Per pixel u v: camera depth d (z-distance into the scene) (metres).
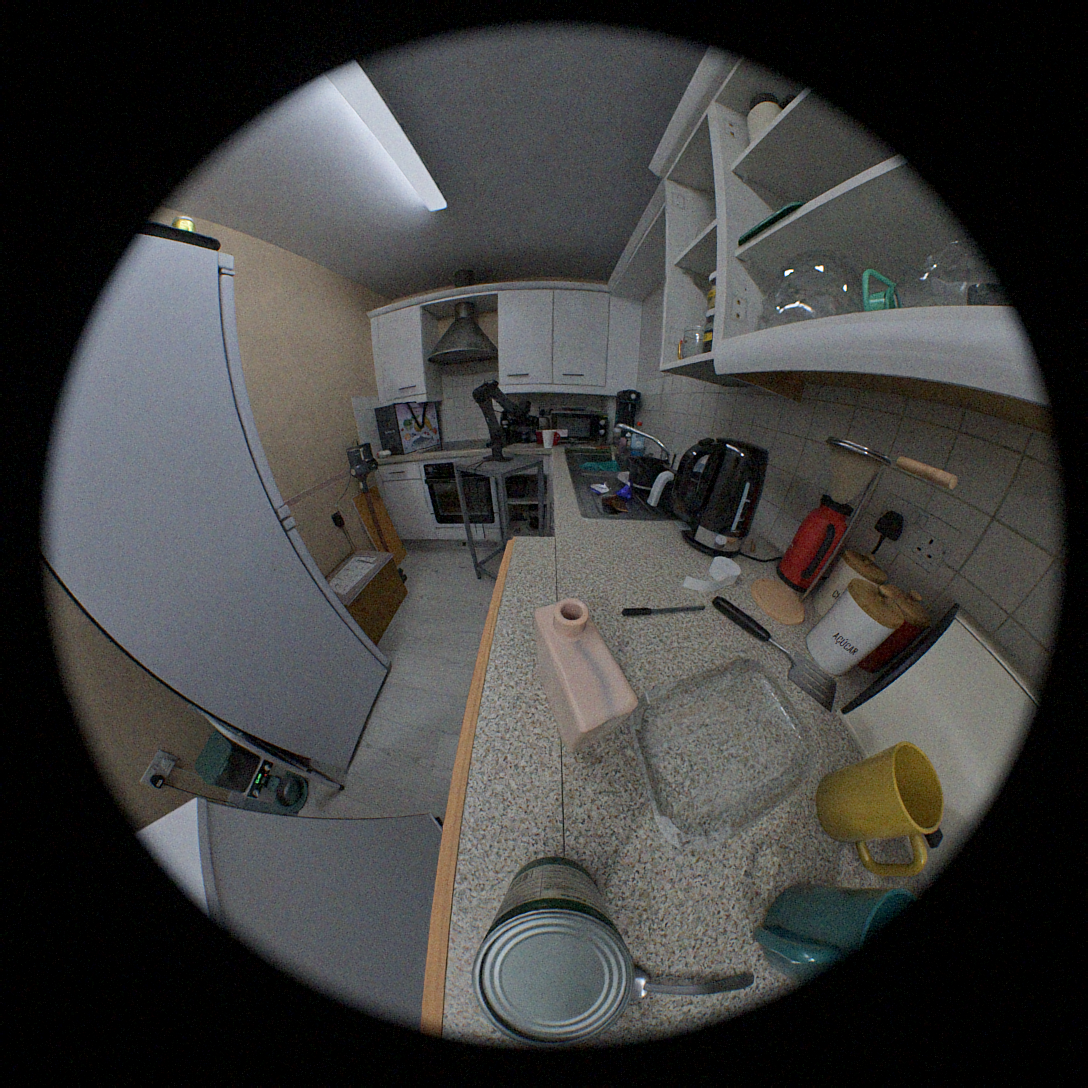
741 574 0.389
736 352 0.276
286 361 0.584
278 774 0.323
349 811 0.363
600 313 1.169
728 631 0.279
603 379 1.430
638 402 1.334
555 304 1.137
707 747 0.154
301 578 0.530
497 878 0.068
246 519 0.335
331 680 0.581
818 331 0.125
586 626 0.156
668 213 0.288
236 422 0.263
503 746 0.170
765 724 0.157
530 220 0.605
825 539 0.250
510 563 0.423
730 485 0.367
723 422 0.658
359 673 0.740
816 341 0.133
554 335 1.261
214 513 0.239
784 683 0.191
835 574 0.251
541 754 0.166
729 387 0.591
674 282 0.426
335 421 1.036
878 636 0.122
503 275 1.148
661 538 0.508
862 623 0.143
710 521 0.417
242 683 0.251
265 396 0.537
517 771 0.150
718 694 0.202
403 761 0.608
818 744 0.114
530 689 0.226
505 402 1.082
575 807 0.123
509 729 0.186
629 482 0.707
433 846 0.293
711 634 0.278
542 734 0.183
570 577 0.393
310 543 0.940
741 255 0.195
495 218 0.569
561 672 0.127
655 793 0.127
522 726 0.189
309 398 0.800
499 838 0.098
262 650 0.342
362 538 1.403
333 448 1.062
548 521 1.791
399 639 1.145
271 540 0.420
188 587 0.164
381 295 1.049
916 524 0.127
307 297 0.527
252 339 0.364
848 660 0.155
